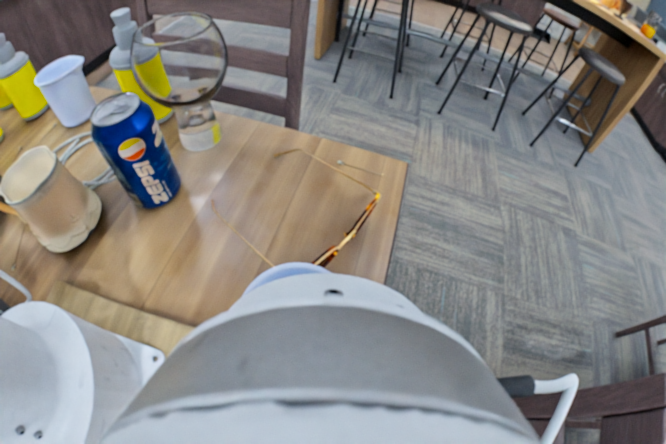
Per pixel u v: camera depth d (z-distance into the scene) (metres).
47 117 0.383
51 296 0.225
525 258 1.198
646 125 2.201
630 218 1.440
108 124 0.207
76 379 0.135
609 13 1.030
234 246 0.292
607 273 1.190
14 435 0.085
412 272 1.116
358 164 0.371
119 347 0.194
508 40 1.481
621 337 0.997
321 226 0.315
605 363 0.931
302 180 0.348
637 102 2.278
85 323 0.173
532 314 1.050
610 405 0.175
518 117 1.846
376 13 2.645
